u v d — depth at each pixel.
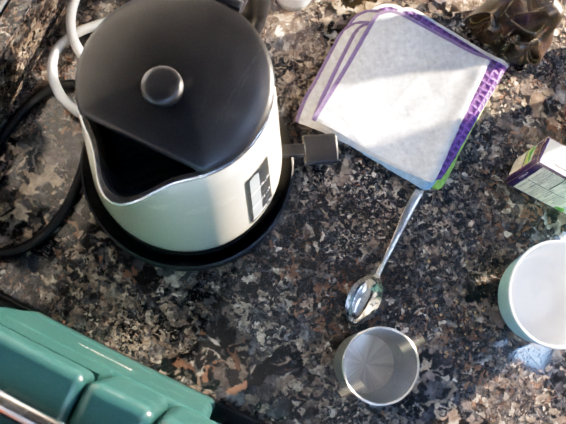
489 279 0.646
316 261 0.638
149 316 0.620
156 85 0.402
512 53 0.663
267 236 0.639
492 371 0.632
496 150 0.667
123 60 0.422
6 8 0.586
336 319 0.631
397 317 0.635
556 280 0.642
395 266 0.642
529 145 0.670
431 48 0.649
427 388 0.626
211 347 0.620
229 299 0.628
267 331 0.625
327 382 0.621
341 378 0.571
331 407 0.618
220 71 0.426
